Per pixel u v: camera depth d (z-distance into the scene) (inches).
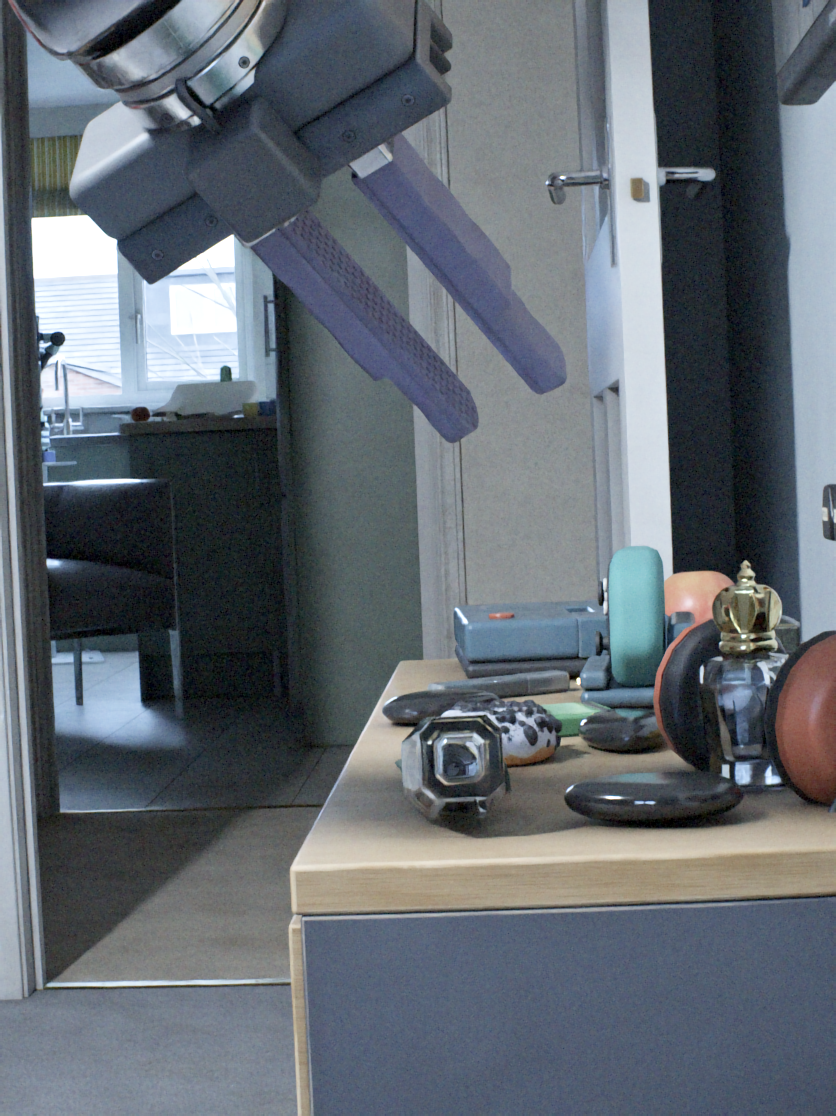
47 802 182.10
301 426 220.69
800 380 87.07
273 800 187.07
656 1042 38.30
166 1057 105.17
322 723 222.03
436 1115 38.56
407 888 38.38
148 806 186.24
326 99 26.86
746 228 103.57
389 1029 38.52
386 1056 38.55
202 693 274.15
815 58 57.78
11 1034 110.35
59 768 212.59
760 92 95.21
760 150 96.41
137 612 246.31
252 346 374.65
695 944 38.18
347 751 217.32
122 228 28.29
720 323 114.81
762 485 101.92
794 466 90.10
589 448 178.19
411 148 28.84
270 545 270.29
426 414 30.98
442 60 27.42
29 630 180.92
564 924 38.28
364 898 38.43
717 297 114.75
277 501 270.06
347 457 220.61
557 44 176.72
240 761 212.98
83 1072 102.82
